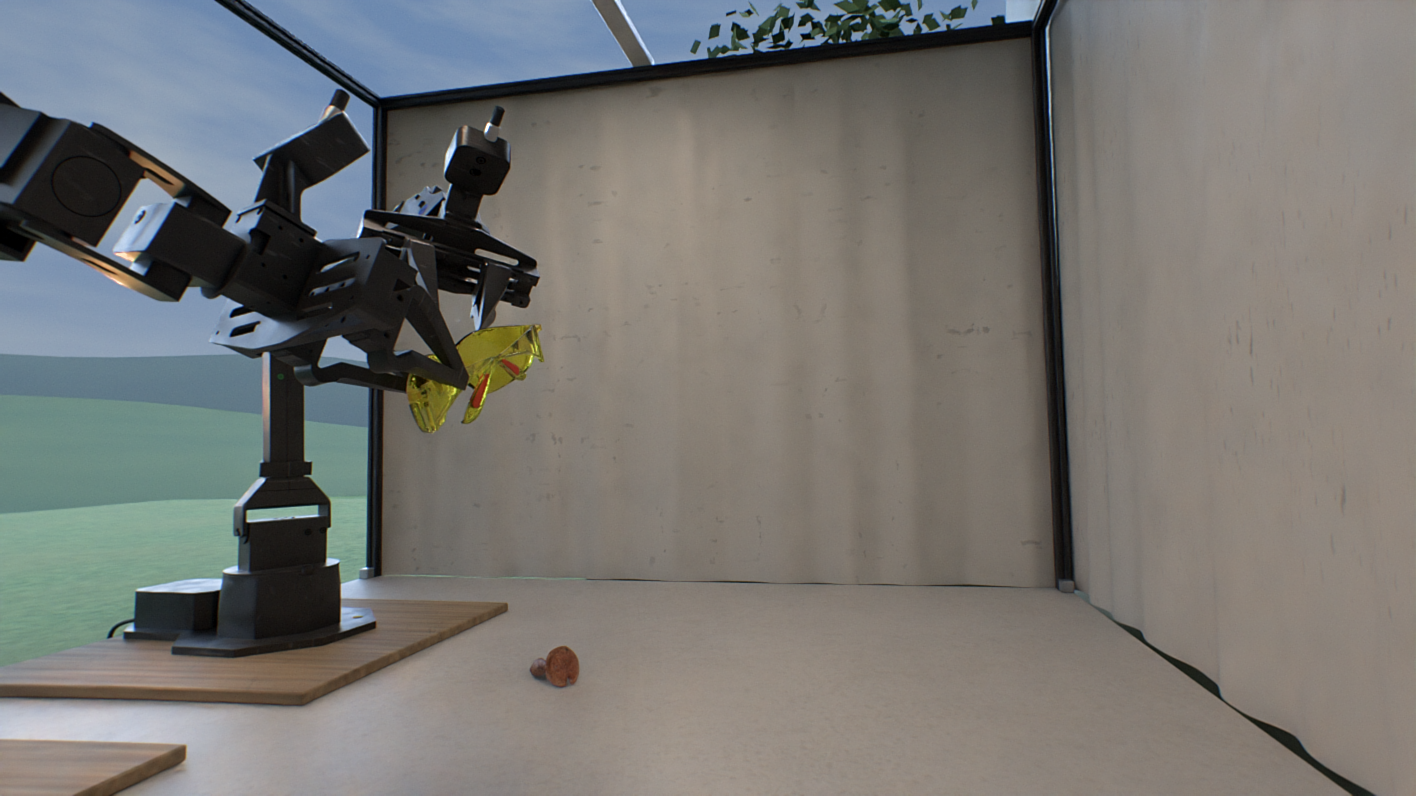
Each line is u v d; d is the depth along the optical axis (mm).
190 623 906
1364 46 469
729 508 1301
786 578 1262
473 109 1435
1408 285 435
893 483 1243
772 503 1276
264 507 901
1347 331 499
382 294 384
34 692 742
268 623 861
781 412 1281
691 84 1354
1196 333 728
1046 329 1186
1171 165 767
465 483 1392
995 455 1216
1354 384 492
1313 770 529
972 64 1261
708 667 787
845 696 688
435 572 1399
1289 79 548
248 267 387
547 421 1369
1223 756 550
